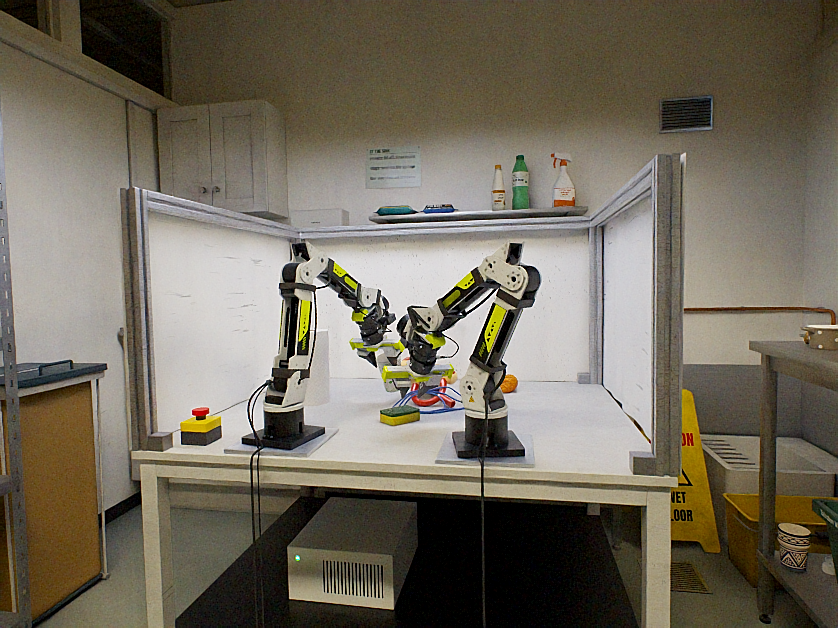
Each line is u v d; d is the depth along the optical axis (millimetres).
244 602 1398
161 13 2874
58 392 1758
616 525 2077
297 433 1222
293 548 1399
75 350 2251
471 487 1064
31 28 2050
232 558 2077
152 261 1289
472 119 2682
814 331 1413
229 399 1623
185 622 1320
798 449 2287
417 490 1087
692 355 2550
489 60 2650
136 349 1197
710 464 2243
